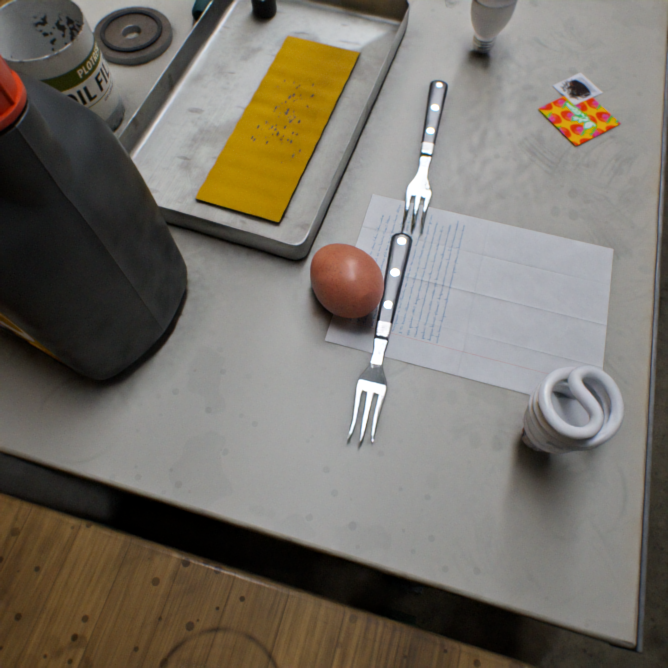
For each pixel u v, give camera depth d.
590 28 0.645
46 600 0.389
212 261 0.509
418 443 0.436
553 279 0.499
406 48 0.631
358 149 0.567
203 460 0.431
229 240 0.512
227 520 0.413
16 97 0.256
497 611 1.203
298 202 0.536
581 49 0.629
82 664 0.373
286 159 0.553
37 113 0.272
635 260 0.508
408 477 0.425
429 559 0.400
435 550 0.403
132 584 0.394
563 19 0.651
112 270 0.362
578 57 0.624
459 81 0.608
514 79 0.609
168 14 0.658
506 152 0.564
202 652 0.376
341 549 0.403
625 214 0.531
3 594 0.391
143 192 0.375
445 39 0.637
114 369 0.437
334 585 1.226
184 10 0.661
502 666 0.371
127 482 0.424
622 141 0.570
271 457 0.432
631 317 0.483
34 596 0.391
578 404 0.376
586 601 0.388
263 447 0.435
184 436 0.439
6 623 0.383
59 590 0.392
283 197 0.533
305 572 1.237
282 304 0.490
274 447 0.435
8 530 0.410
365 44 0.632
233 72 0.613
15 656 0.375
